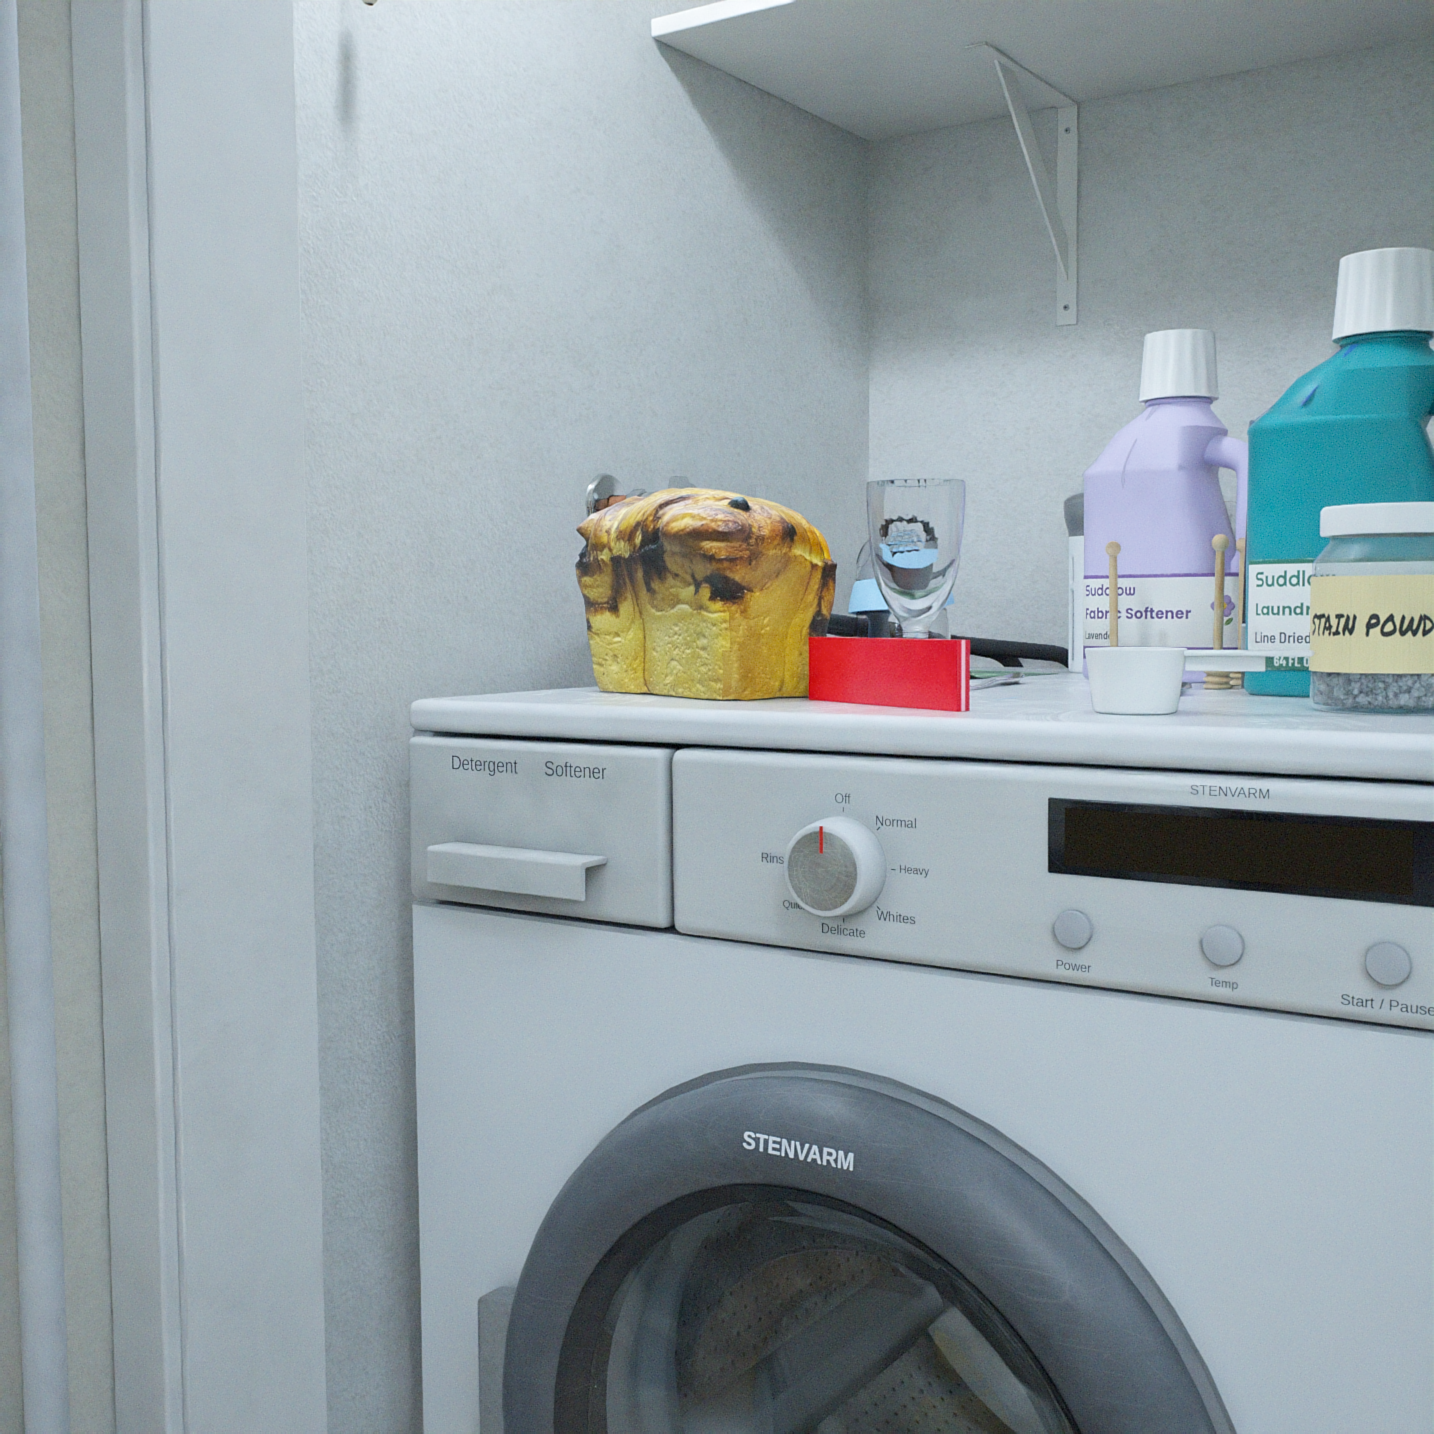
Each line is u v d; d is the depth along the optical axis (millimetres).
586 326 1381
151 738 967
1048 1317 825
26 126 949
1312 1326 799
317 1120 1078
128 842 980
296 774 1054
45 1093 891
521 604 1322
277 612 1038
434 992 1119
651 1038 1017
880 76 1552
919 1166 867
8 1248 960
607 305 1404
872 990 926
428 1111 1129
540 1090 1070
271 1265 1049
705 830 977
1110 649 947
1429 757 752
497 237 1286
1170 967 822
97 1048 1007
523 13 1304
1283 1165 802
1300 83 1519
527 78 1310
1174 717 883
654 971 1012
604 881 1023
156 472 966
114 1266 1011
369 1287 1204
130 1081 992
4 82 858
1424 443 1026
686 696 1104
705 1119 944
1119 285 1626
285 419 1039
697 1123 946
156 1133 981
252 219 1012
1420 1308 770
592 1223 990
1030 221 1674
